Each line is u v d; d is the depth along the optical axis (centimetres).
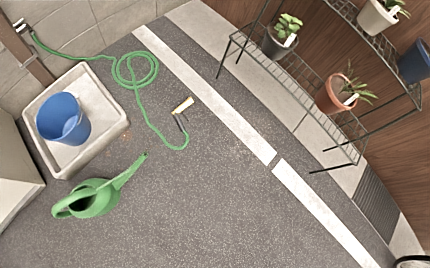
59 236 67.9
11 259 55.7
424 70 43.6
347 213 97.3
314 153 105.5
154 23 114.8
